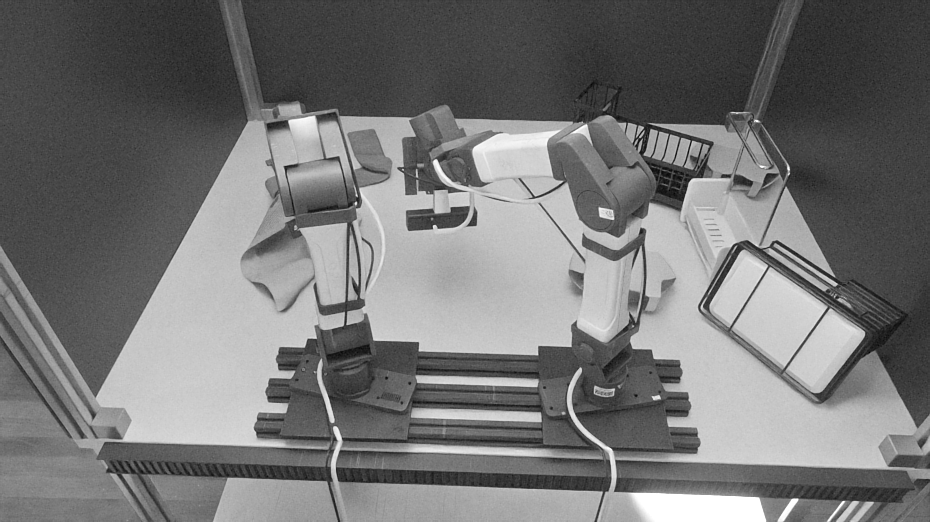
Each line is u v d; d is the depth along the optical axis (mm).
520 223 1453
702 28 1593
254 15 1612
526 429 1035
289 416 1036
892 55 1167
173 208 1360
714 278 1199
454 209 1163
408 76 1705
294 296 1258
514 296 1286
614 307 923
